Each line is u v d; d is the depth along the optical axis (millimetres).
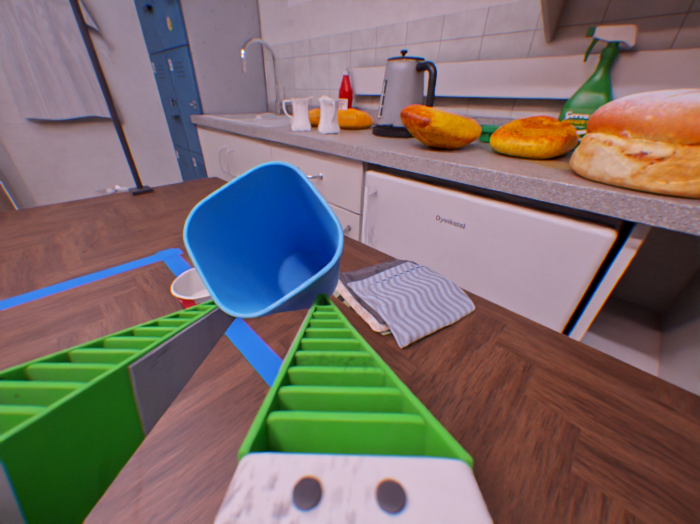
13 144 1665
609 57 653
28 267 540
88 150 1897
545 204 554
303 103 966
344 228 945
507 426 297
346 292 473
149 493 241
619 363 371
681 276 755
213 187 1014
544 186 480
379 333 409
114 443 71
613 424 301
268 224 173
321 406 63
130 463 260
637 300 837
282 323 422
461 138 675
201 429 288
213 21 1485
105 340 91
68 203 844
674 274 763
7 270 530
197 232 133
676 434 293
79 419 62
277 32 1567
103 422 68
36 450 54
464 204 607
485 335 410
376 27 1132
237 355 369
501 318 442
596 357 379
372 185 779
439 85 989
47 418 56
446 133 645
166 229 700
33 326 407
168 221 743
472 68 899
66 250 599
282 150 1055
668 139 380
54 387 65
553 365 366
